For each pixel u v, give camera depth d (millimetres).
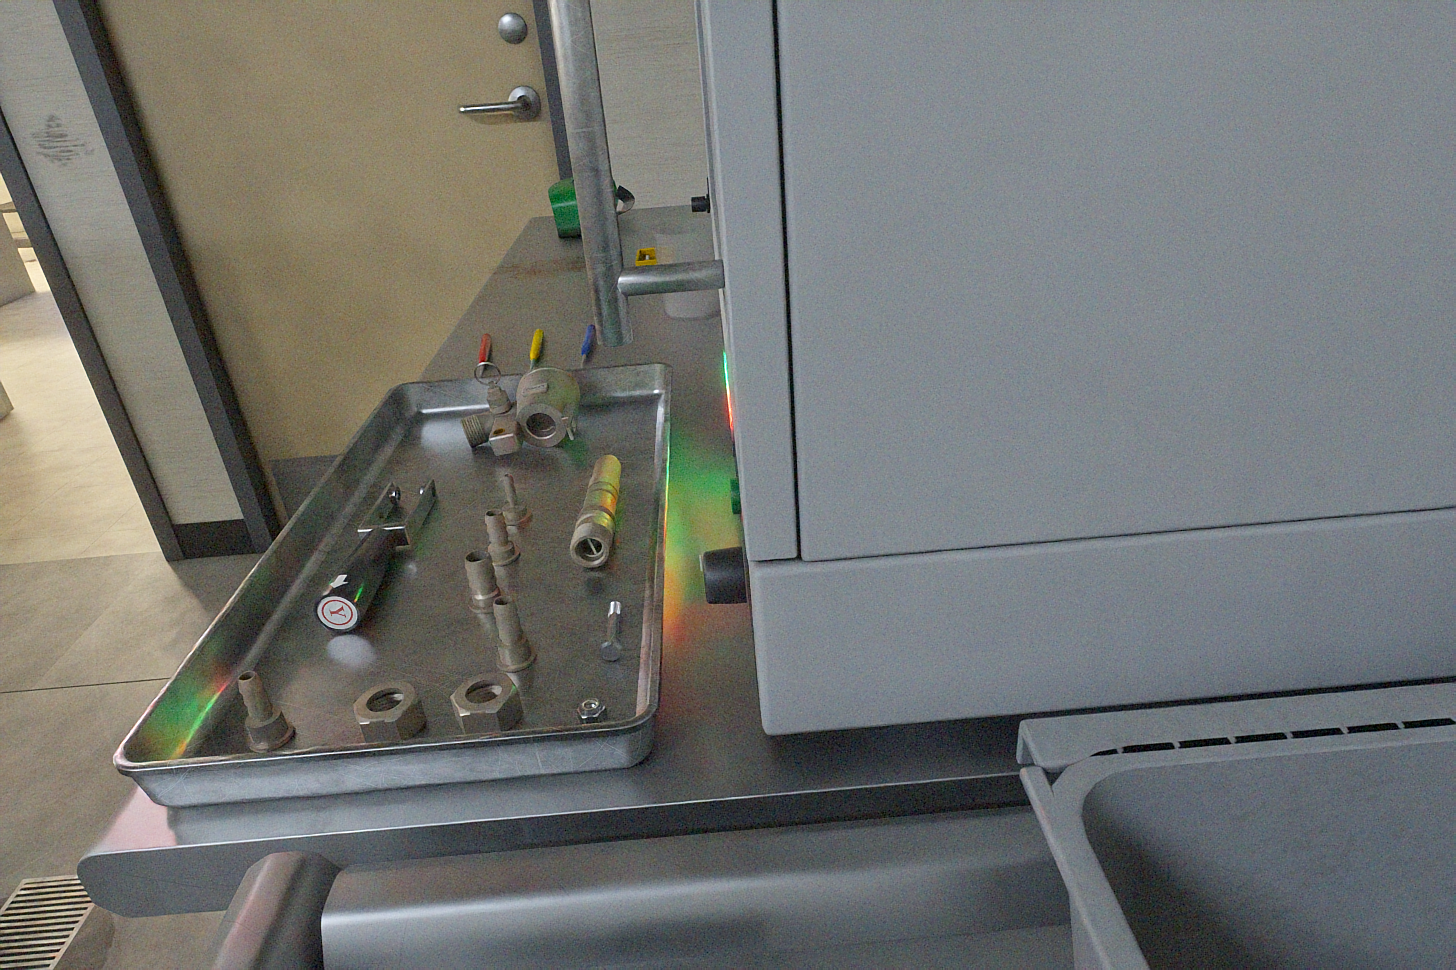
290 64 1905
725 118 258
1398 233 282
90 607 2201
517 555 519
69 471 2910
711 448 639
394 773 366
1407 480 323
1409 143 269
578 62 266
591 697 401
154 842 361
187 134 1958
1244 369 301
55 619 2165
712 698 412
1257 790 227
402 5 1865
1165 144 266
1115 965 179
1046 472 315
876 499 317
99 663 2000
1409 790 229
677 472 610
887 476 313
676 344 834
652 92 1913
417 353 2206
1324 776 226
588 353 817
